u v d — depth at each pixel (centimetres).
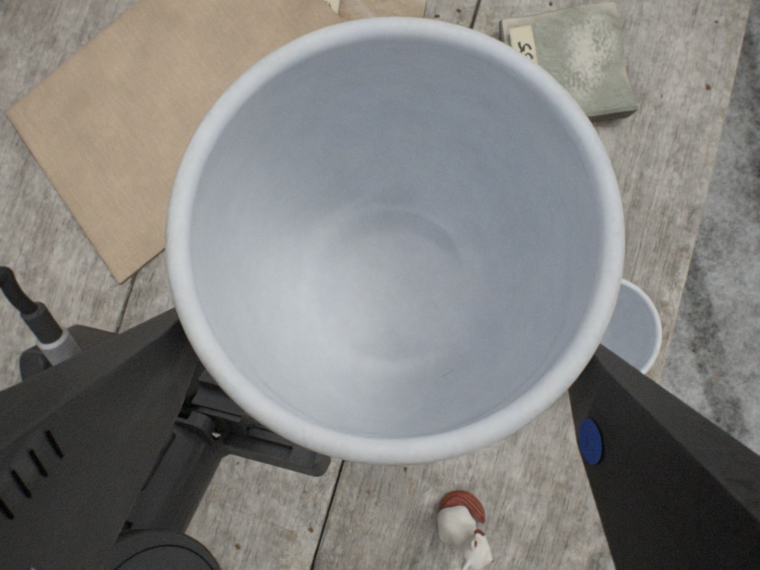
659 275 40.7
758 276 113.1
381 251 15.2
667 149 41.5
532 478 40.4
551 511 40.0
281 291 14.6
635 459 7.7
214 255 10.7
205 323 8.1
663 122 41.7
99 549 7.8
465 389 13.3
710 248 114.7
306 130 12.2
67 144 46.4
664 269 40.7
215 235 10.7
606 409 8.6
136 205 45.1
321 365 14.3
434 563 40.6
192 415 25.4
